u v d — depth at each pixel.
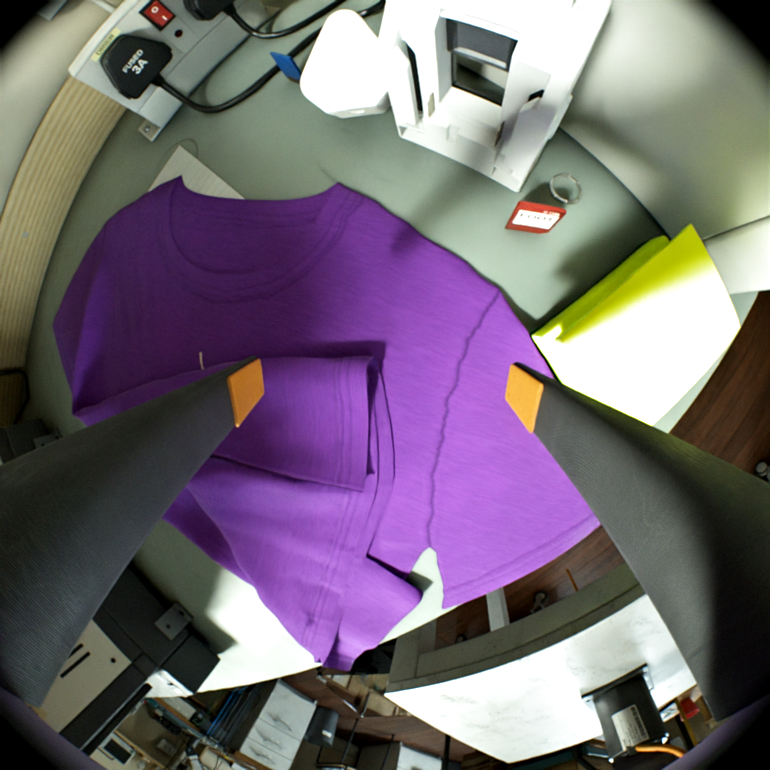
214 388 0.072
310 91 0.113
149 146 0.184
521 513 0.162
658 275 0.094
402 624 0.193
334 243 0.162
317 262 0.166
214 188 0.175
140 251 0.193
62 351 0.238
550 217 0.119
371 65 0.101
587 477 0.054
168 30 0.097
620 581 0.182
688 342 0.094
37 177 0.151
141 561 0.257
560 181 0.134
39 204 0.176
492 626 0.504
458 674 0.199
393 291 0.160
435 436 0.166
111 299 0.206
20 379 0.283
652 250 0.109
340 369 0.158
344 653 0.208
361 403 0.164
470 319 0.154
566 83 0.061
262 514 0.188
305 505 0.182
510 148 0.108
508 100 0.086
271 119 0.161
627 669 0.158
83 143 0.174
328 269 0.165
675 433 0.883
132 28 0.075
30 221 0.178
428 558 0.181
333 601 0.189
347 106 0.118
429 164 0.148
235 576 0.220
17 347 0.253
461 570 0.175
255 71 0.156
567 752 0.352
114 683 0.131
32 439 0.232
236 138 0.167
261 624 0.226
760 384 0.735
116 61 0.083
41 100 0.096
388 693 0.212
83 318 0.200
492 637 0.222
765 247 0.059
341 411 0.169
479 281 0.151
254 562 0.189
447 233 0.152
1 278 0.179
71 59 0.088
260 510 0.187
